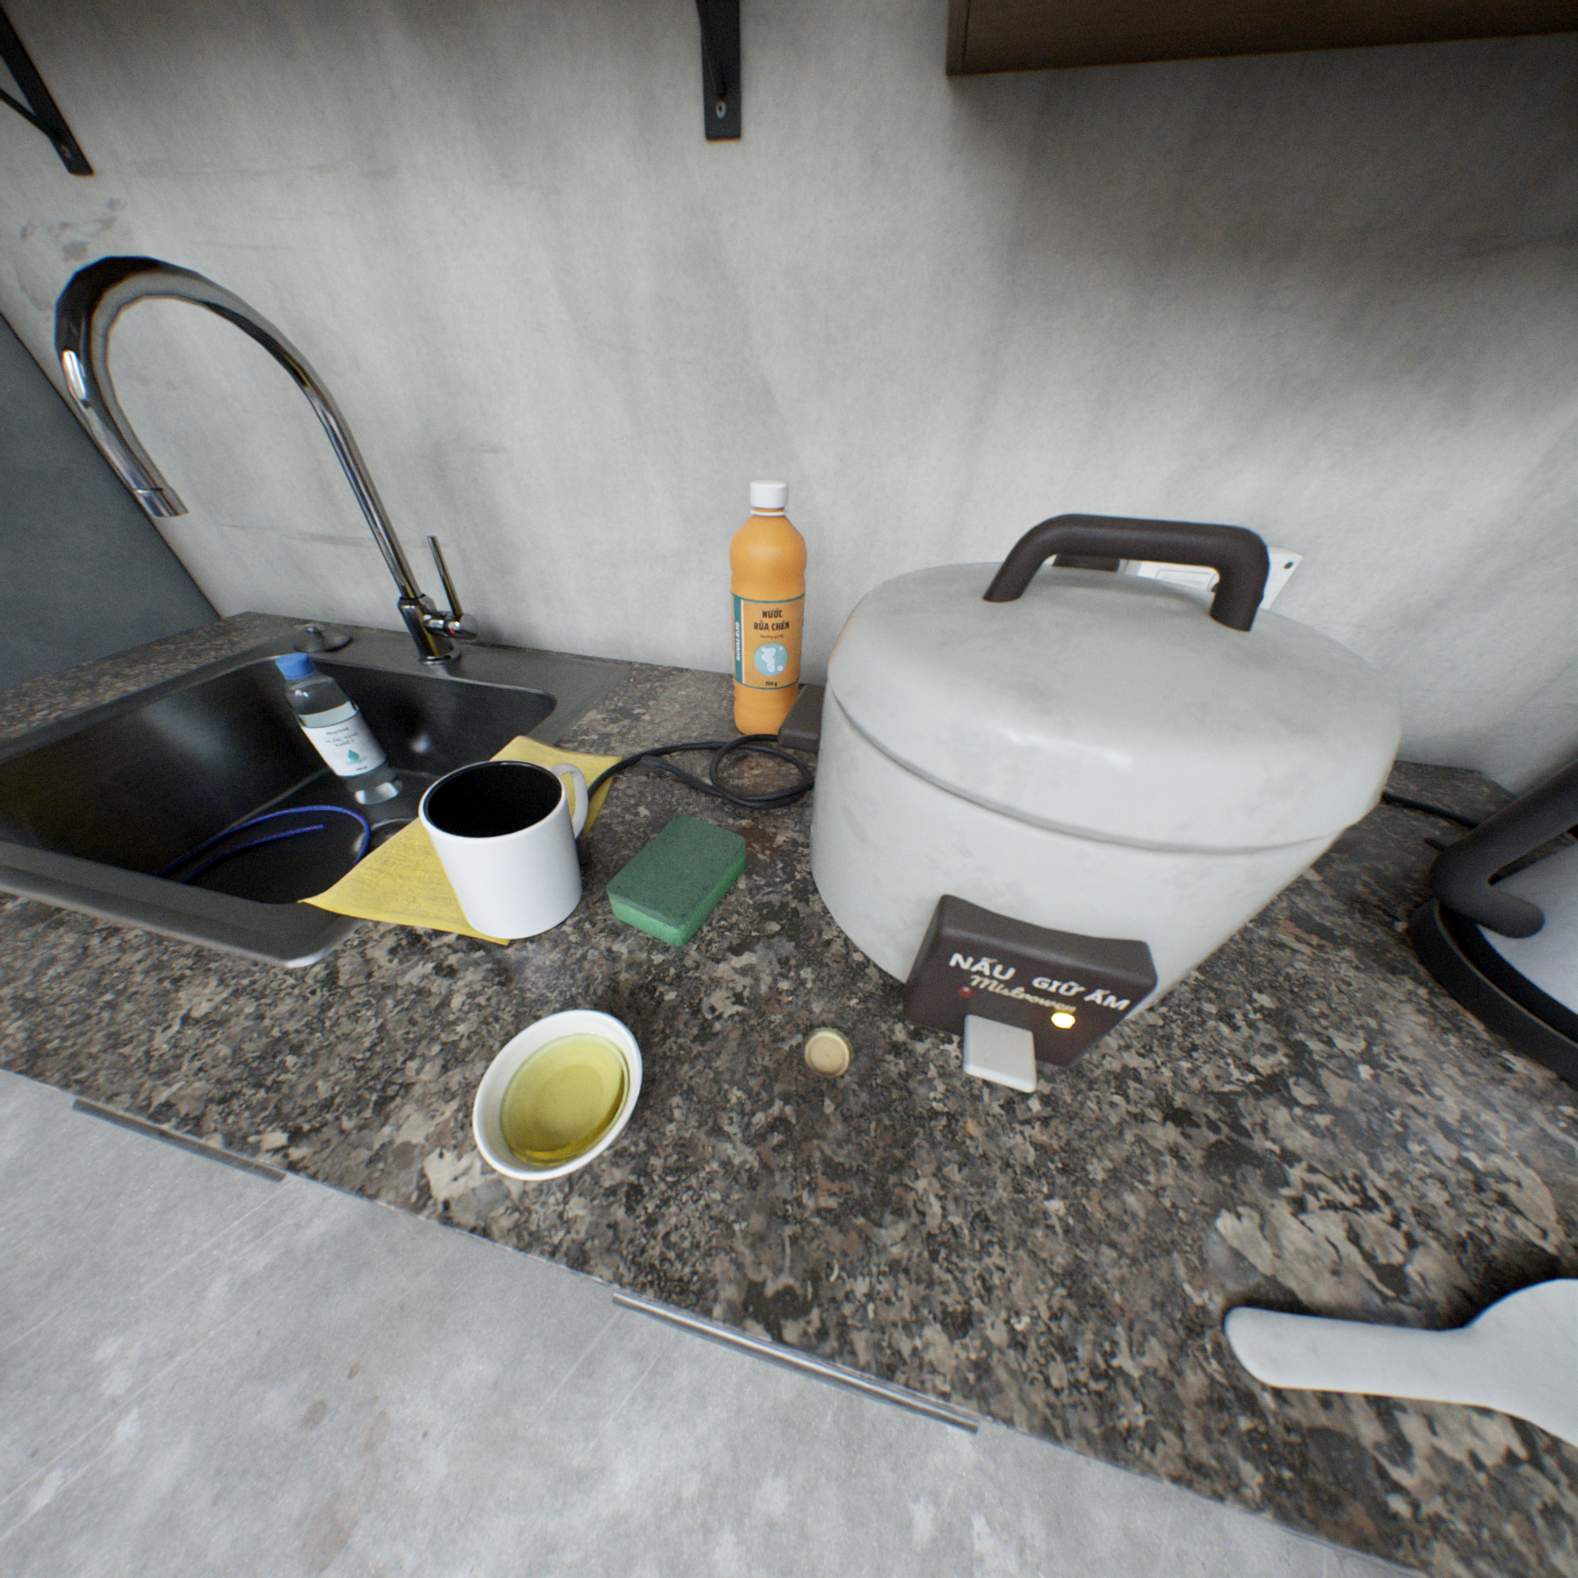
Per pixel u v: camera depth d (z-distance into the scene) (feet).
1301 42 0.967
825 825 0.996
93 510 2.235
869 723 0.745
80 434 2.164
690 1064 0.938
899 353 1.415
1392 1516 0.574
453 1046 0.953
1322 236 1.127
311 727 2.020
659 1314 0.901
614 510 1.876
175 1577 2.016
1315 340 1.225
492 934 1.106
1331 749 0.556
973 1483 2.233
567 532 1.972
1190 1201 0.795
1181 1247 0.752
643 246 1.396
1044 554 0.713
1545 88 0.961
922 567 1.755
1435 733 1.714
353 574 2.341
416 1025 0.982
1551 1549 0.560
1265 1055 0.975
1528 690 1.576
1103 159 1.129
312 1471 2.217
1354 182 1.074
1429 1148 0.859
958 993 0.794
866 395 1.490
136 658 2.189
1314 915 1.243
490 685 2.072
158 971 1.058
